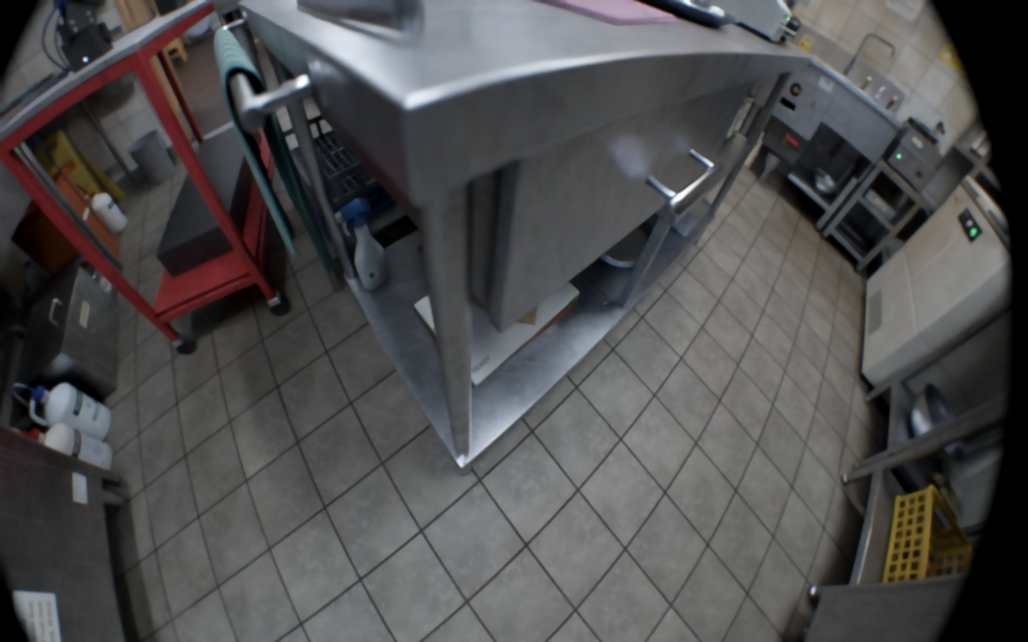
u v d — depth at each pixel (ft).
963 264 1.844
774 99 2.581
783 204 5.523
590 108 0.501
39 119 0.963
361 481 2.633
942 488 1.759
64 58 2.702
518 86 0.376
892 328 2.912
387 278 3.048
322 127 5.831
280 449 2.702
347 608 2.097
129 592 1.771
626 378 3.253
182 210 2.898
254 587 2.066
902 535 1.578
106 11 2.867
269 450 2.684
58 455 1.492
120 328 3.219
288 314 3.473
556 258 0.878
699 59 0.633
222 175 3.228
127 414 2.645
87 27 1.080
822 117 4.052
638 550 2.405
